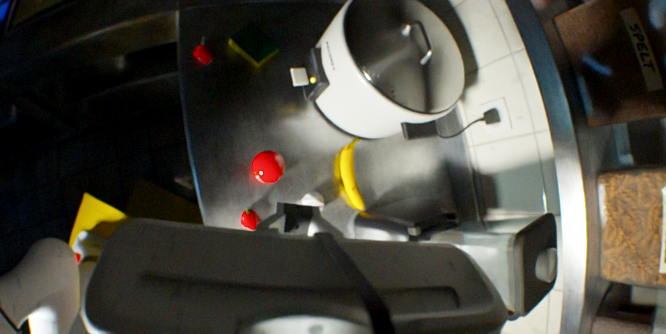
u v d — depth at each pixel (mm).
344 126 617
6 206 778
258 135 582
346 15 429
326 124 646
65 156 982
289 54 608
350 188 642
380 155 705
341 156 644
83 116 866
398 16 461
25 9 252
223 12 536
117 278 85
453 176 792
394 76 456
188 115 518
